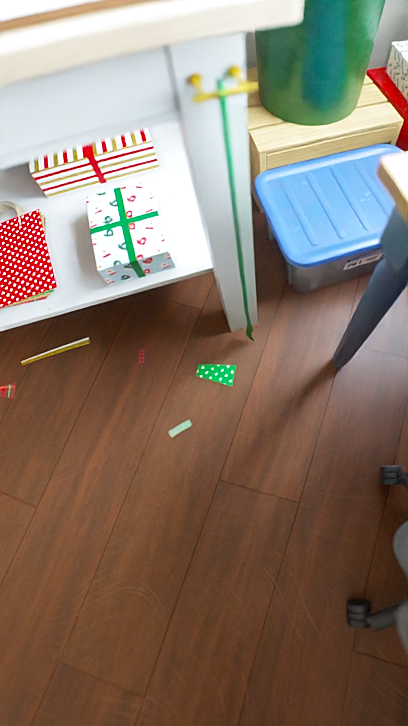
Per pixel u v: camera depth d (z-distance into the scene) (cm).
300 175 106.1
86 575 80.2
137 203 91.4
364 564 82.6
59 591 78.4
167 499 89.2
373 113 113.5
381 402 101.4
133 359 106.1
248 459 94.3
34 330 109.2
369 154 110.2
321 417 99.5
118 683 71.1
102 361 105.5
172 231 96.6
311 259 93.5
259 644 74.7
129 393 101.6
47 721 68.7
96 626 75.5
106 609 77.1
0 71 29.4
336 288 117.2
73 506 87.4
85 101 39.3
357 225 98.7
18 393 100.3
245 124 49.2
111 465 92.6
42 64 30.3
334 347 108.7
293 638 75.2
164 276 90.7
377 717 69.3
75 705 69.6
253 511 88.3
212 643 74.6
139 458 93.7
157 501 88.9
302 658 73.5
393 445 96.0
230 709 69.6
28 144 41.0
